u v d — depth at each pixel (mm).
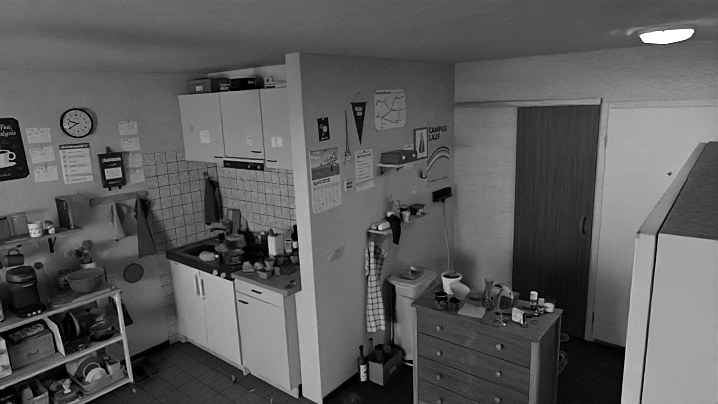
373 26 1945
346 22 1818
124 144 3757
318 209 3073
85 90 3493
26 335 3111
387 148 3625
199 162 4307
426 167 4121
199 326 4001
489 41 2672
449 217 4565
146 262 4004
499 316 2843
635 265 488
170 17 1565
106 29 1739
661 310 479
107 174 3643
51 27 1650
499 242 4384
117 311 3553
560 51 3532
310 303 3182
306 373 3360
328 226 3174
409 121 3830
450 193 4419
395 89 3628
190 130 4042
